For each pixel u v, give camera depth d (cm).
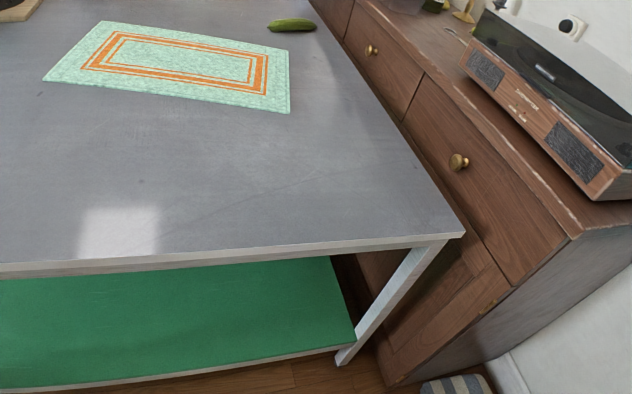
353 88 90.8
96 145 55.6
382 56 99.1
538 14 99.0
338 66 98.1
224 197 54.6
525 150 58.3
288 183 60.2
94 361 76.0
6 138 51.8
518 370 111.5
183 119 65.5
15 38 72.7
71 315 81.4
